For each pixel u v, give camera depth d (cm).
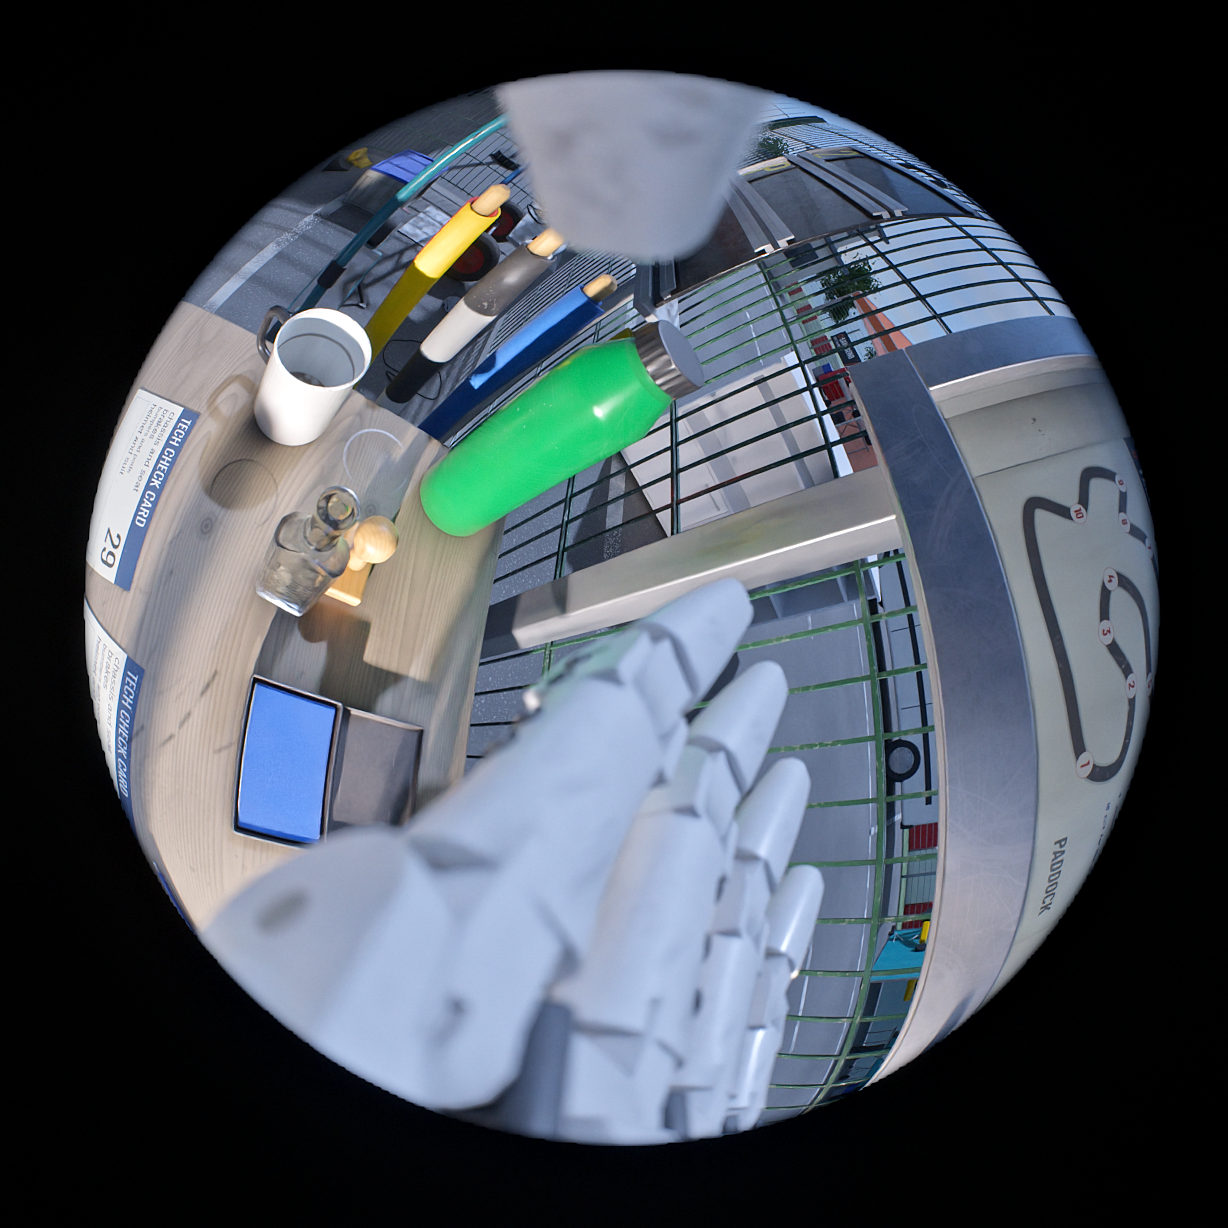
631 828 5.1
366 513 33.6
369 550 26.7
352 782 27.7
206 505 22.3
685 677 6.0
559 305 39.4
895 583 688.8
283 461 27.9
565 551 67.3
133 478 16.0
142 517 17.2
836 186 42.6
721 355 60.4
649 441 200.8
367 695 30.7
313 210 89.5
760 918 5.9
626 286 76.6
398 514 36.0
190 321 17.9
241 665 23.3
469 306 38.5
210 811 18.4
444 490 35.5
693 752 6.3
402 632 34.3
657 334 23.8
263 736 22.5
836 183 42.9
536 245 32.9
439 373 136.3
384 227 98.9
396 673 33.1
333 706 28.0
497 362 45.8
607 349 25.6
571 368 26.2
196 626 20.9
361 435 34.0
